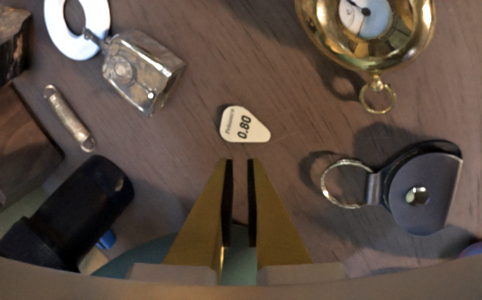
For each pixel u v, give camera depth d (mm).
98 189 207
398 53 89
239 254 155
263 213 70
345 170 144
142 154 202
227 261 147
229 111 150
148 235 277
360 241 169
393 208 136
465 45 84
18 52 165
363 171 140
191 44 136
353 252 178
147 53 132
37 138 234
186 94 156
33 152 230
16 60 168
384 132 123
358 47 95
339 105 125
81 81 184
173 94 159
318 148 143
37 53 186
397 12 80
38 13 161
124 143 204
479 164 108
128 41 132
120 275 135
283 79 129
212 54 135
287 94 133
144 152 200
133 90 148
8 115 217
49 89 206
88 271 373
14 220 311
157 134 184
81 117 208
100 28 140
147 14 134
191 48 137
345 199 155
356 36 92
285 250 57
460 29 81
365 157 135
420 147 117
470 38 81
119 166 224
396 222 139
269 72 130
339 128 132
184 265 53
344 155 139
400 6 78
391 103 108
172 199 220
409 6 76
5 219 301
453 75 93
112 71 144
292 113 138
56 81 196
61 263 167
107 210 210
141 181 223
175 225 242
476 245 122
